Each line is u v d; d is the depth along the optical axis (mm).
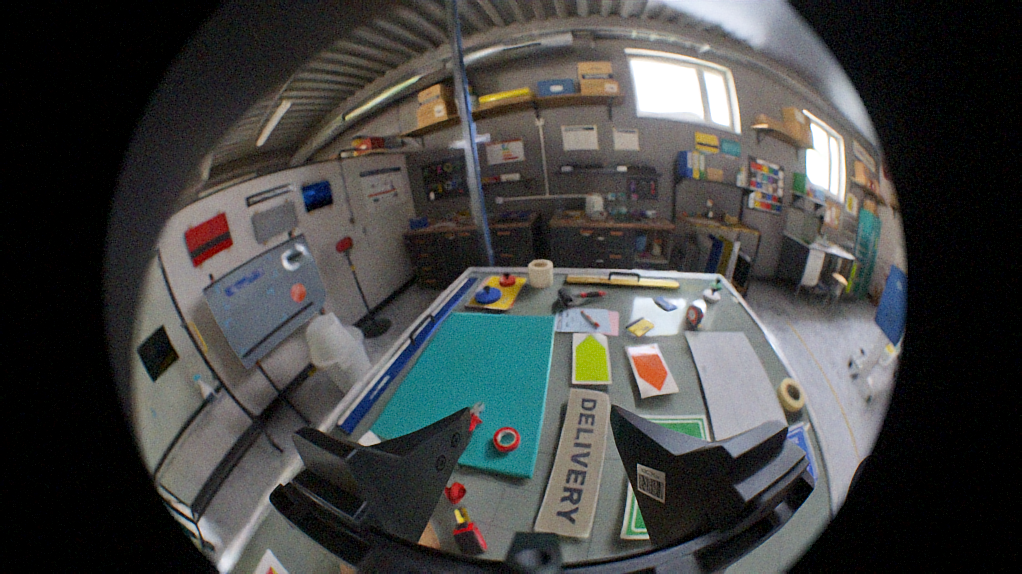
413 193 3431
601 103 2021
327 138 2707
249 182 1089
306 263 1560
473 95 2227
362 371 1529
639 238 2429
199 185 1354
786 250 1671
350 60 1701
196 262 676
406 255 3465
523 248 2599
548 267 1088
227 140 1419
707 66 1237
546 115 2349
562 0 1142
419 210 3552
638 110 2036
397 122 2876
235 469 574
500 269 1394
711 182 1998
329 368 1318
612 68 1760
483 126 2633
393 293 3219
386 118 2875
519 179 2821
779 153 1229
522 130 2533
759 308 1720
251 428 1003
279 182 1412
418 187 3354
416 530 50
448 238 2835
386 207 2957
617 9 1150
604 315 857
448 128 2760
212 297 722
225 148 1536
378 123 2950
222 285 812
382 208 2886
